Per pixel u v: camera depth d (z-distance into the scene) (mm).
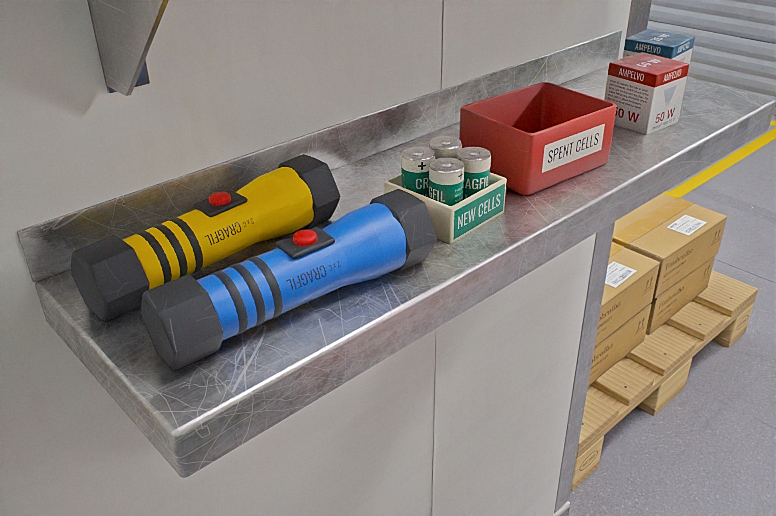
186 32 512
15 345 513
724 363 1877
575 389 1209
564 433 1253
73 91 474
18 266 493
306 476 800
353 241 464
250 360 426
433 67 695
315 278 448
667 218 1791
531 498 1261
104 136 500
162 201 546
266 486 760
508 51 762
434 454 971
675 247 1675
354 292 484
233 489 726
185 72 523
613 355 1631
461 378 948
